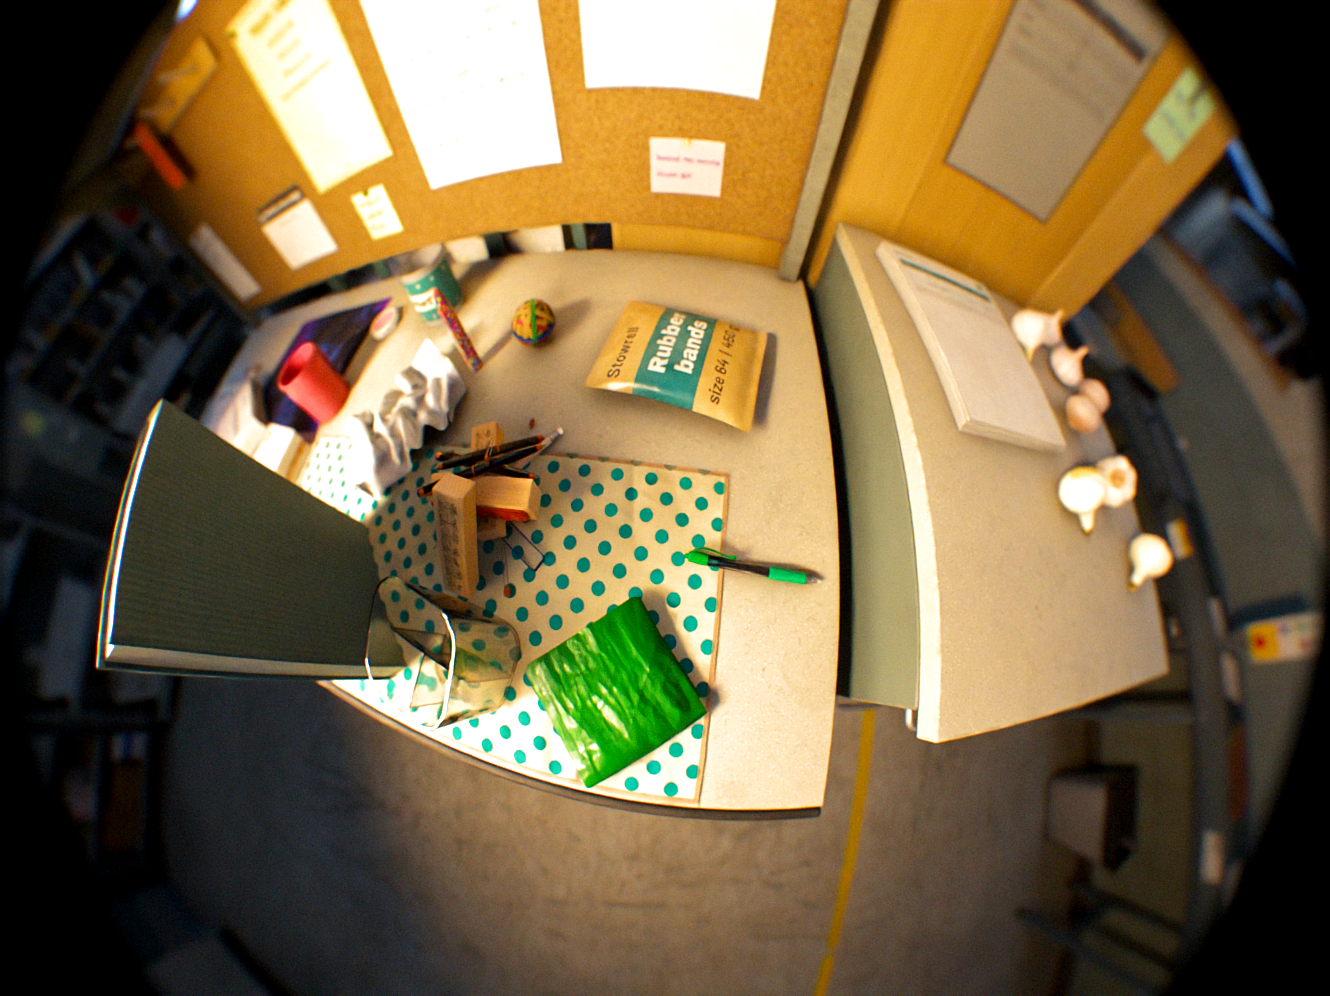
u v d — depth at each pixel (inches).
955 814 31.44
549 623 11.66
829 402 17.23
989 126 7.05
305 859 25.30
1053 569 7.83
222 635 3.67
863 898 28.43
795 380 15.54
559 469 13.71
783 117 10.18
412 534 12.68
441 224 16.09
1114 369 25.41
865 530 12.58
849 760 36.63
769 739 10.33
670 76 9.26
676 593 12.10
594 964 25.87
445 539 9.84
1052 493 8.96
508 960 24.96
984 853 27.80
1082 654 6.59
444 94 8.98
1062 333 45.28
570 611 11.83
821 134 10.20
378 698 10.18
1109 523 8.47
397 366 16.29
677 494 13.37
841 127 9.60
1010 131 6.65
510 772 9.77
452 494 9.00
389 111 8.91
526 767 9.82
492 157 12.61
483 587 12.02
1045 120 5.25
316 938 19.46
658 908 29.79
